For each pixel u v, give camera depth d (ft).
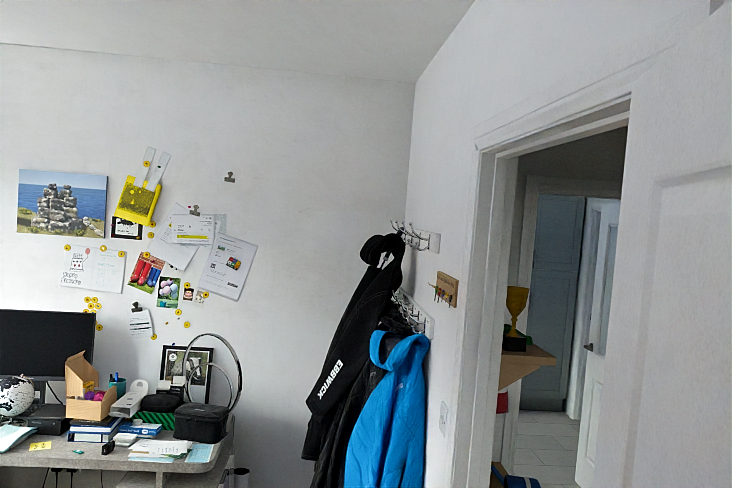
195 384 9.150
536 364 5.438
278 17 6.598
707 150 1.473
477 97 5.287
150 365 9.203
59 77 8.817
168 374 9.128
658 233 1.892
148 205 8.950
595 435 12.402
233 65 9.029
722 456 1.261
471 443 5.123
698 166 1.525
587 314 17.407
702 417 1.379
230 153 9.108
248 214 9.190
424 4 5.852
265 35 7.334
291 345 9.378
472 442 5.122
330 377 7.712
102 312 9.089
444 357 5.866
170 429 8.382
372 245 8.170
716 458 1.287
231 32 7.314
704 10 2.023
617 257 2.276
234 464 9.418
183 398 8.876
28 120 8.817
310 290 9.350
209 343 9.263
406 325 7.366
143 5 6.526
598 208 16.918
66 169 8.909
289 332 9.362
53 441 7.705
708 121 1.482
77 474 9.210
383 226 9.388
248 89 9.071
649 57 2.367
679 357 1.558
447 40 6.891
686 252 1.574
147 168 9.010
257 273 9.260
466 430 5.151
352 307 8.606
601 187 9.612
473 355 5.114
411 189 8.908
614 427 2.108
